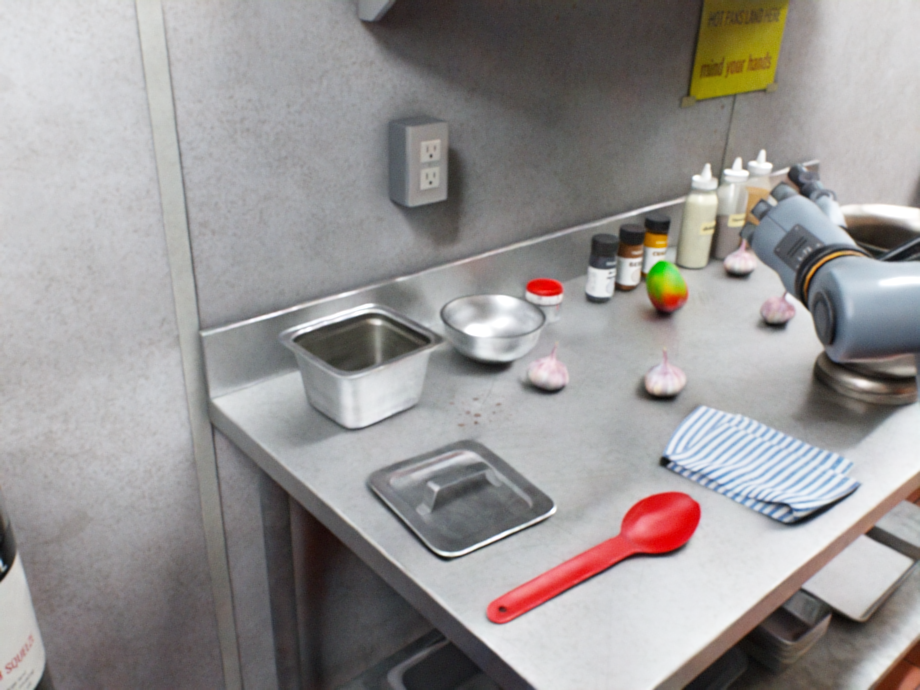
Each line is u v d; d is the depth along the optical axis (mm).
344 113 1129
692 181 1736
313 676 1528
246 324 1130
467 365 1249
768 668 1580
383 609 1590
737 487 984
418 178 1190
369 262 1253
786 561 881
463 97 1254
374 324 1185
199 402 1146
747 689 1535
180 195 1018
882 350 618
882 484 1010
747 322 1417
